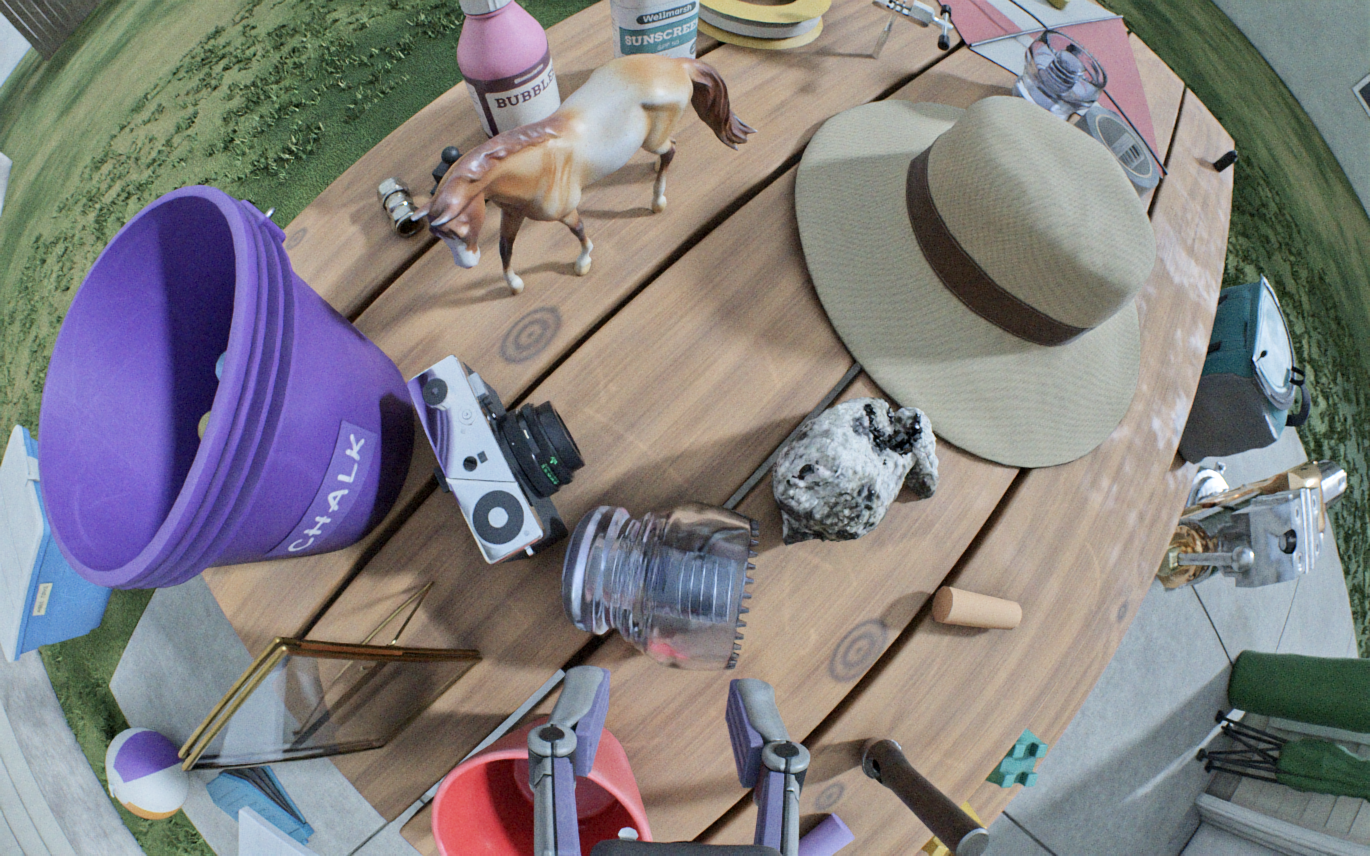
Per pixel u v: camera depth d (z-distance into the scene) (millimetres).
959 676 295
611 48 379
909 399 321
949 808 183
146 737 735
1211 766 906
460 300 329
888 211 338
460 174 178
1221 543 707
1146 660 1003
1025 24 430
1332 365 1288
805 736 287
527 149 203
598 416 318
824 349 331
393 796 267
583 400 320
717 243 343
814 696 291
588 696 127
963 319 318
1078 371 326
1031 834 916
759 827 84
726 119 297
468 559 299
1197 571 749
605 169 248
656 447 316
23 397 1001
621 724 285
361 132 1208
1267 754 693
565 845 73
